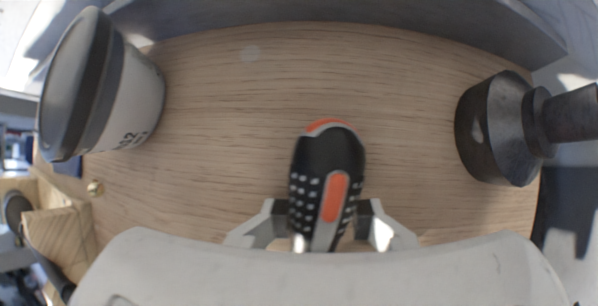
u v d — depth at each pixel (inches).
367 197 4.77
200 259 2.61
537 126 2.00
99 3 3.98
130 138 4.78
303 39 5.15
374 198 4.34
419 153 4.61
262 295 2.11
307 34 5.14
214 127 5.41
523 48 3.03
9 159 43.92
